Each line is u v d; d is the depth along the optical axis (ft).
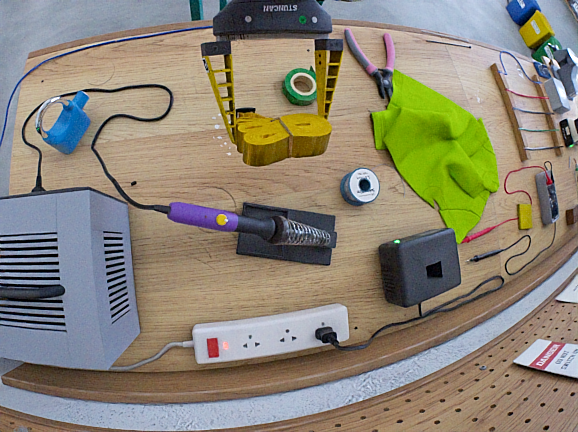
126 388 0.977
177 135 1.392
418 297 1.072
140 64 1.469
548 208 1.308
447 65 1.576
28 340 0.766
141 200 1.323
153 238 1.290
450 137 1.389
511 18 5.837
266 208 1.301
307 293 1.262
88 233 0.854
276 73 1.483
